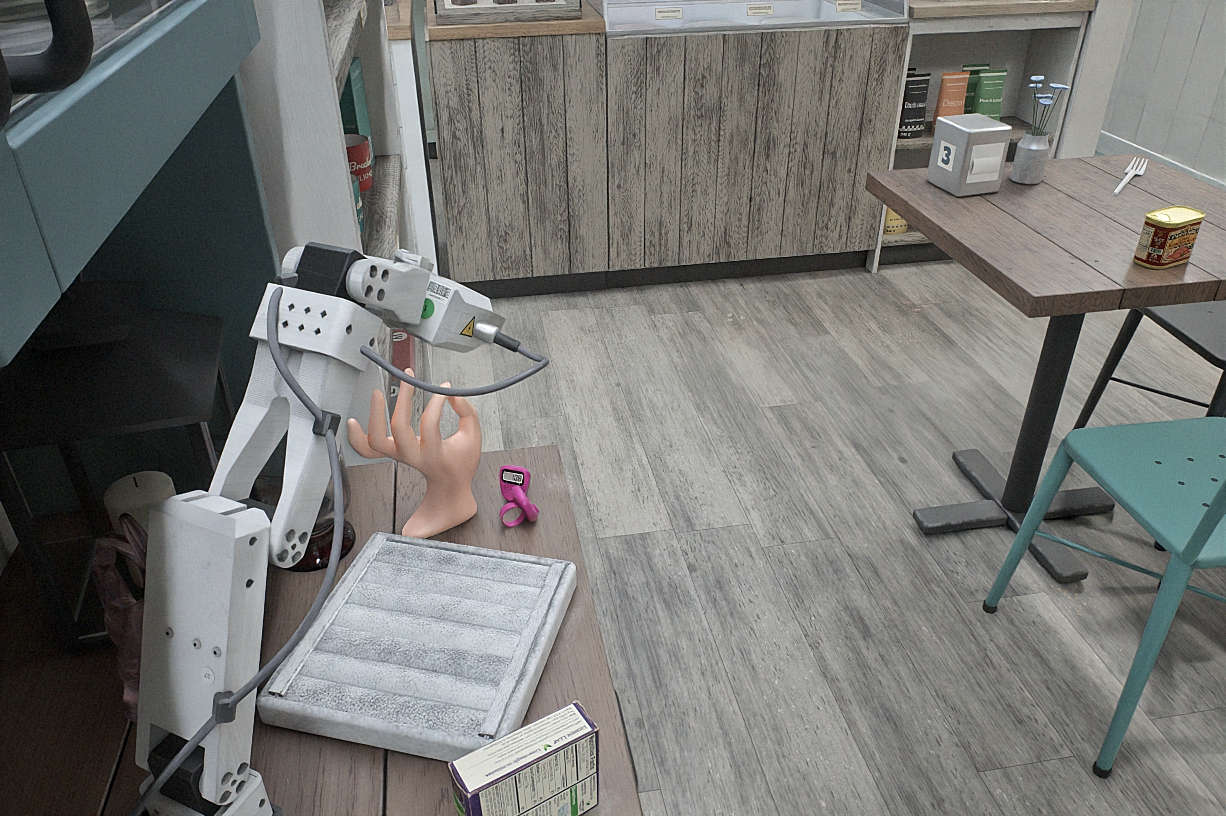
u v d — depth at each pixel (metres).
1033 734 1.666
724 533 2.156
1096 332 2.989
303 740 0.634
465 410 0.797
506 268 3.141
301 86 0.779
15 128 0.296
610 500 2.268
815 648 1.849
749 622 1.912
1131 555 2.072
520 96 2.856
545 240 3.113
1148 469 1.576
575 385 2.743
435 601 0.711
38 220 0.294
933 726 1.684
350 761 0.619
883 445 2.456
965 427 2.524
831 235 3.286
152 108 0.418
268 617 0.735
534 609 0.701
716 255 3.250
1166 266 1.559
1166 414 2.568
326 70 0.776
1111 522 2.172
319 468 0.453
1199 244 1.653
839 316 3.111
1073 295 1.489
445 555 0.756
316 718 0.625
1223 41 3.864
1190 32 4.029
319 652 0.669
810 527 2.170
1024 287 1.507
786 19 3.477
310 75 0.775
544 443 2.484
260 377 0.461
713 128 3.012
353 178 1.434
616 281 3.314
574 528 0.824
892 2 3.055
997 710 1.713
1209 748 1.636
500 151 2.933
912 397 2.661
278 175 0.813
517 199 3.023
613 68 2.860
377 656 0.670
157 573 0.431
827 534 2.148
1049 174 1.997
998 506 2.172
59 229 0.308
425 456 0.769
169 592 0.430
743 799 1.562
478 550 0.764
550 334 3.025
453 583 0.730
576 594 0.753
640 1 3.375
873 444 2.460
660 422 2.565
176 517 0.422
